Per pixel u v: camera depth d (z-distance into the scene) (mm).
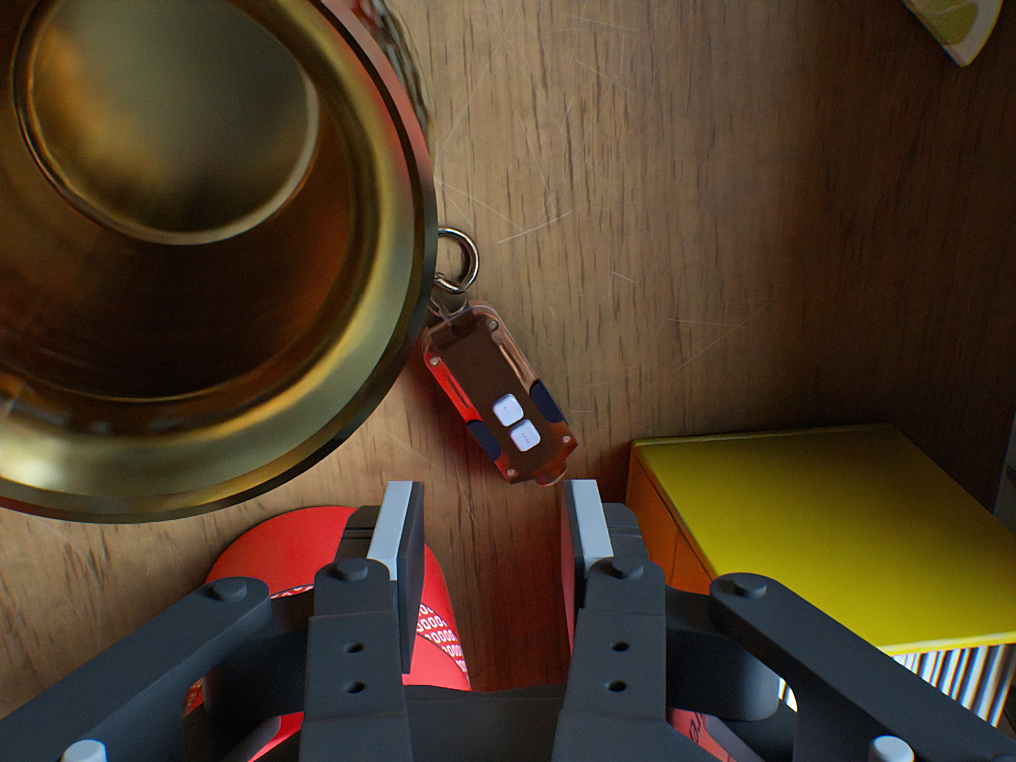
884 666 135
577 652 131
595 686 123
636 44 272
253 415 188
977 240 318
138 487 183
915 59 288
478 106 271
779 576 262
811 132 292
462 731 125
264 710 157
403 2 256
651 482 309
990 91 297
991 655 273
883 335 327
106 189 261
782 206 300
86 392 194
